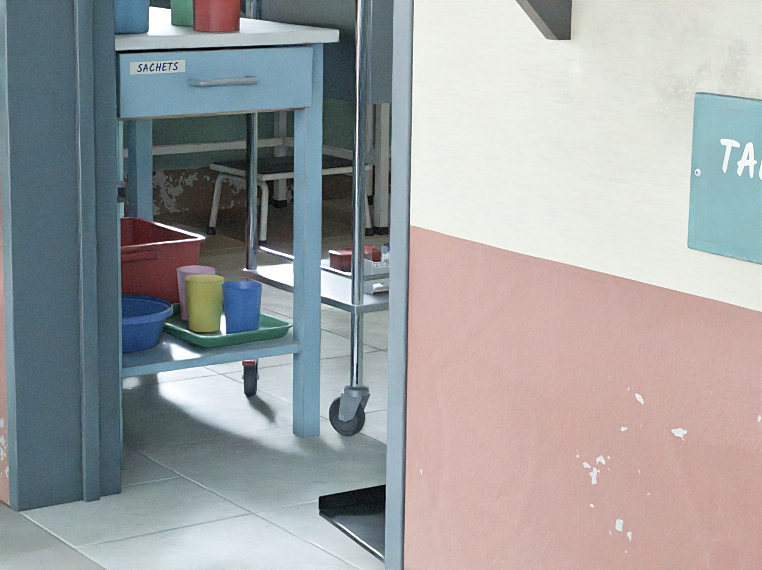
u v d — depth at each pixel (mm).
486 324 1988
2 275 3018
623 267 1802
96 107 3011
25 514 3050
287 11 3571
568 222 1861
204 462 3339
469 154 1981
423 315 2080
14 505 3065
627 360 1811
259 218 5821
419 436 2110
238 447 3432
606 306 1828
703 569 1754
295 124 3398
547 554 1943
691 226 1703
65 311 3043
